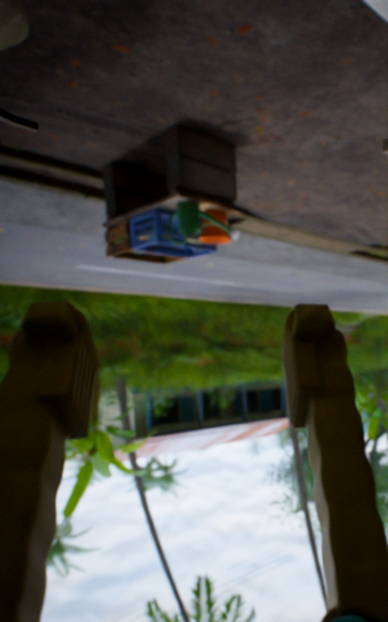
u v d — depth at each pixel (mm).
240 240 4977
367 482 147
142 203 3209
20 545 121
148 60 1984
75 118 2471
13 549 120
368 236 5128
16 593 115
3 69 2034
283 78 2135
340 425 159
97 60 1982
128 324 11537
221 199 2837
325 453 153
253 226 4443
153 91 2226
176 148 2568
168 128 2599
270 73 2094
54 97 2265
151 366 13215
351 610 123
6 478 131
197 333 13060
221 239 2974
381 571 130
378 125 2599
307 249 5475
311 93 2264
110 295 8872
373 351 19781
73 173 3080
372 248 5558
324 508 147
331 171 3265
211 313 12264
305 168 3204
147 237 2921
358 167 3200
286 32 1824
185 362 13510
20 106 2342
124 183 3114
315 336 179
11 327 9575
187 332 12678
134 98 2285
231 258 5945
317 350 179
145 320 11957
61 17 1724
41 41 1855
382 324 17878
